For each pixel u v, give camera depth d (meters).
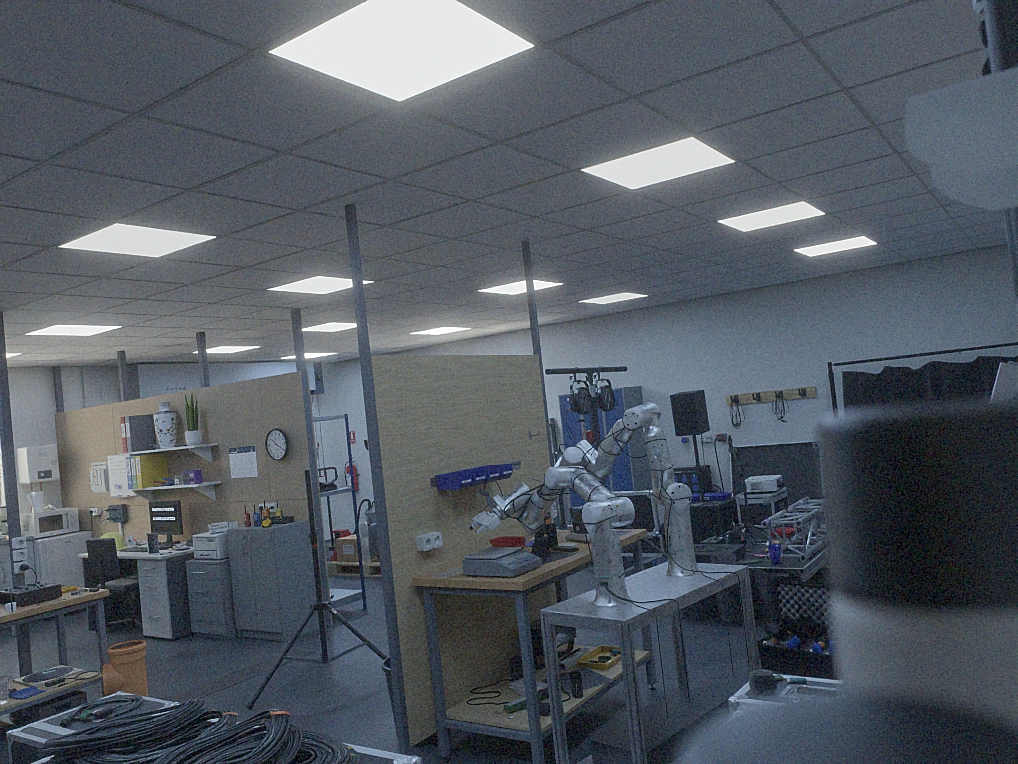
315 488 6.964
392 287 6.465
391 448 3.974
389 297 6.954
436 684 3.935
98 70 2.298
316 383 12.244
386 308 7.584
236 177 3.359
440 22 2.233
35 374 9.214
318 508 6.967
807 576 5.489
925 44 2.748
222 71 2.381
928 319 8.147
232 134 2.885
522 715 3.840
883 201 5.208
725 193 4.540
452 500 4.314
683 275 7.526
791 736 0.140
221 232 4.211
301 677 5.554
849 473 0.220
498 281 6.732
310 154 3.179
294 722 4.699
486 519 3.872
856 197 5.004
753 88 2.983
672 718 3.537
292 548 6.723
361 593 7.403
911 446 0.206
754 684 2.153
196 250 4.542
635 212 4.768
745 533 6.339
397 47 2.353
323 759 2.138
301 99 2.646
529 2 2.176
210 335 8.159
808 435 8.840
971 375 7.694
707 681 4.643
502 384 4.815
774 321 9.013
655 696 4.497
